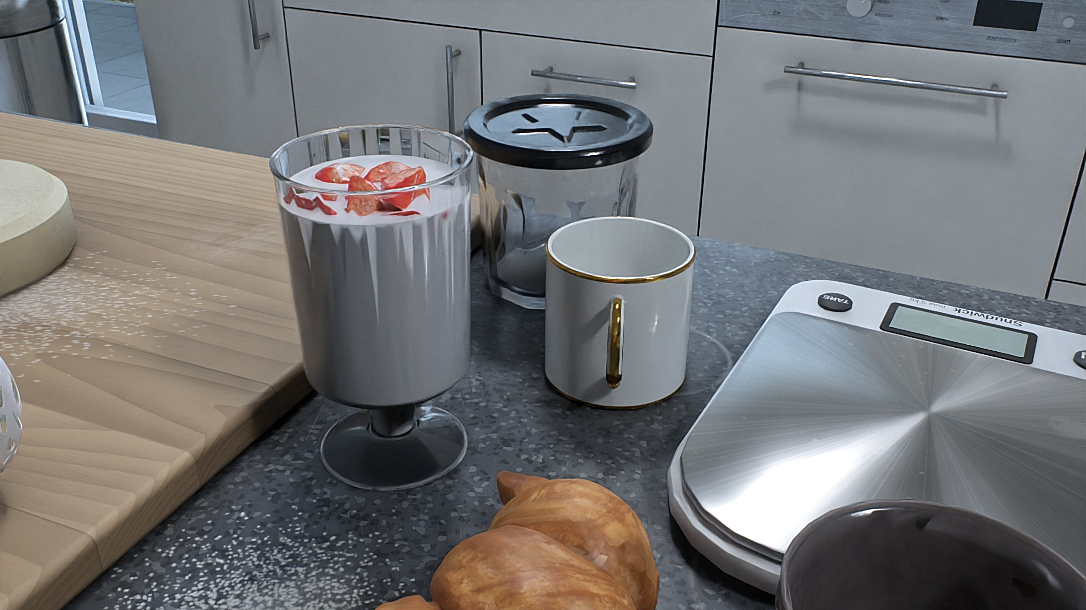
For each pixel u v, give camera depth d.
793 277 0.530
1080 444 0.368
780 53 1.685
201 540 0.349
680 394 0.431
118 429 0.375
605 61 1.818
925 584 0.268
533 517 0.294
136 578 0.332
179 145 0.649
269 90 2.158
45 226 0.476
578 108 0.512
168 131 2.330
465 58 1.931
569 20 1.812
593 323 0.402
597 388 0.416
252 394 0.396
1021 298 0.512
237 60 2.158
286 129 2.186
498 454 0.393
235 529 0.354
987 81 1.574
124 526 0.336
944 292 0.517
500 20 1.867
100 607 0.321
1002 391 0.399
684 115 1.801
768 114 1.738
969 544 0.259
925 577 0.268
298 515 0.361
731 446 0.366
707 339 0.473
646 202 1.907
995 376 0.409
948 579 0.265
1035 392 0.399
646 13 1.748
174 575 0.334
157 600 0.324
